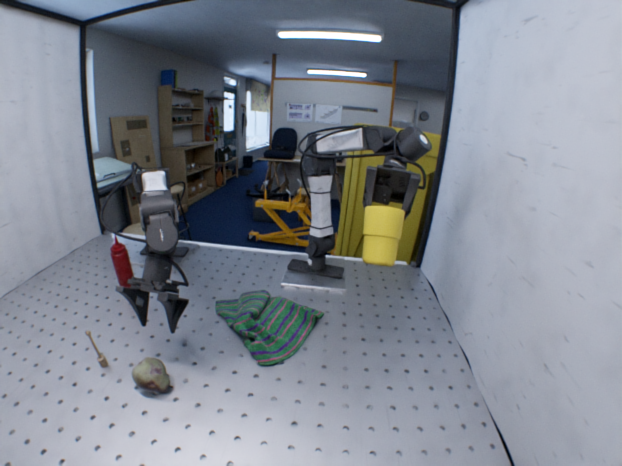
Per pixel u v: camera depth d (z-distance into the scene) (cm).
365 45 310.2
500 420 40.9
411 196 52.7
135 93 288.0
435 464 36.1
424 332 70.0
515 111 47.2
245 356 60.4
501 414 41.2
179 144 395.4
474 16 59.6
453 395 50.0
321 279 91.9
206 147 448.1
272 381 54.3
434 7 169.3
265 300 76.3
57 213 87.2
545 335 35.3
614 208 24.6
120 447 34.7
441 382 53.7
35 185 75.3
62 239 90.7
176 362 55.9
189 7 193.2
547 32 33.9
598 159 27.0
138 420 40.6
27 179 71.4
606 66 23.4
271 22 245.8
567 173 33.4
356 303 82.2
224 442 40.0
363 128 62.9
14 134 63.2
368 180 54.7
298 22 244.5
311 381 54.9
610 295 24.3
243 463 36.7
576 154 31.2
